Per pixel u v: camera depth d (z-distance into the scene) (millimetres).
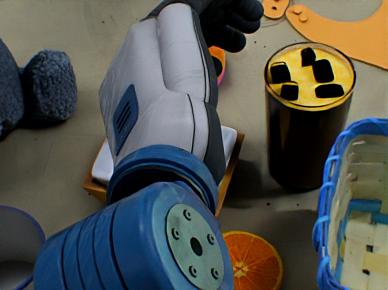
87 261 448
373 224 797
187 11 594
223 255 482
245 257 751
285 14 983
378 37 952
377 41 948
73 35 973
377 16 972
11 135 886
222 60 904
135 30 612
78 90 921
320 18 973
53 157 867
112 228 447
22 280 777
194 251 457
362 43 947
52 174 854
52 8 1002
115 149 592
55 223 818
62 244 468
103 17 989
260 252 754
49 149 873
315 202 823
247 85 918
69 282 452
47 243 479
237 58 943
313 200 825
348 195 778
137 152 525
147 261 429
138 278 432
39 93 862
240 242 760
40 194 839
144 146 539
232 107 900
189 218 466
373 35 954
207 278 456
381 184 774
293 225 808
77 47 961
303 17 968
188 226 463
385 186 776
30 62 869
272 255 752
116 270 439
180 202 469
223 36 729
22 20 991
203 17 692
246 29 712
